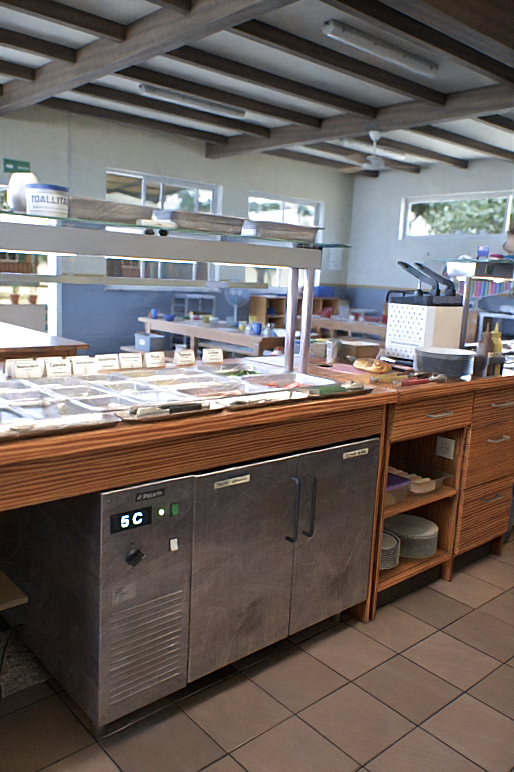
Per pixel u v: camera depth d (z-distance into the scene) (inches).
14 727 71.14
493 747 71.87
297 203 400.95
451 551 109.43
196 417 67.06
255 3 144.12
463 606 102.42
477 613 100.45
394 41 186.63
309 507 82.47
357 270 427.77
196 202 350.14
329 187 409.97
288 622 83.38
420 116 244.37
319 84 231.90
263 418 72.80
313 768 67.37
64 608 70.22
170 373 95.45
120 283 88.55
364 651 88.72
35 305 392.57
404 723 74.93
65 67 213.48
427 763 68.94
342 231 424.44
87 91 244.41
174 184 339.27
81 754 67.72
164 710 74.94
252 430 74.19
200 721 73.51
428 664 86.56
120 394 75.24
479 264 123.61
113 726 72.04
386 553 100.33
